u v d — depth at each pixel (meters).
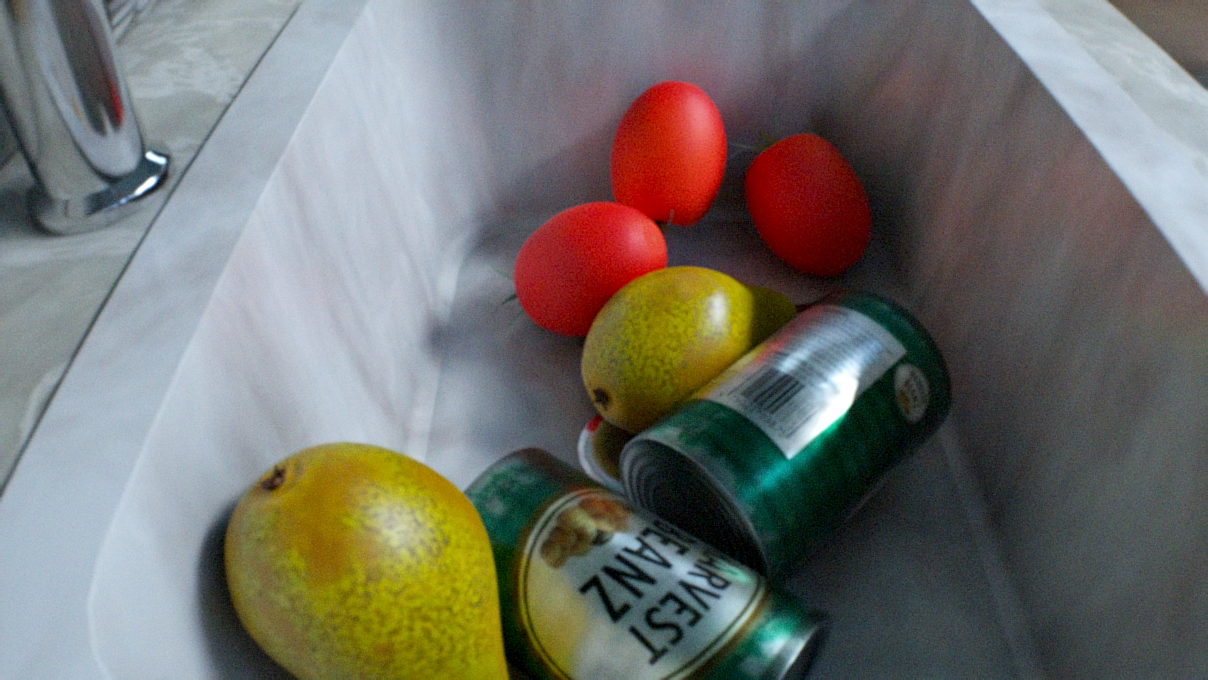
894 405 0.306
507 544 0.254
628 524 0.260
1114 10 0.383
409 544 0.198
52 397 0.203
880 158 0.463
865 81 0.450
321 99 0.316
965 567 0.323
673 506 0.300
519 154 0.473
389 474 0.208
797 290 0.446
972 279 0.366
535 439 0.375
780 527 0.274
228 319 0.232
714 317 0.340
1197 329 0.225
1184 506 0.224
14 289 0.236
